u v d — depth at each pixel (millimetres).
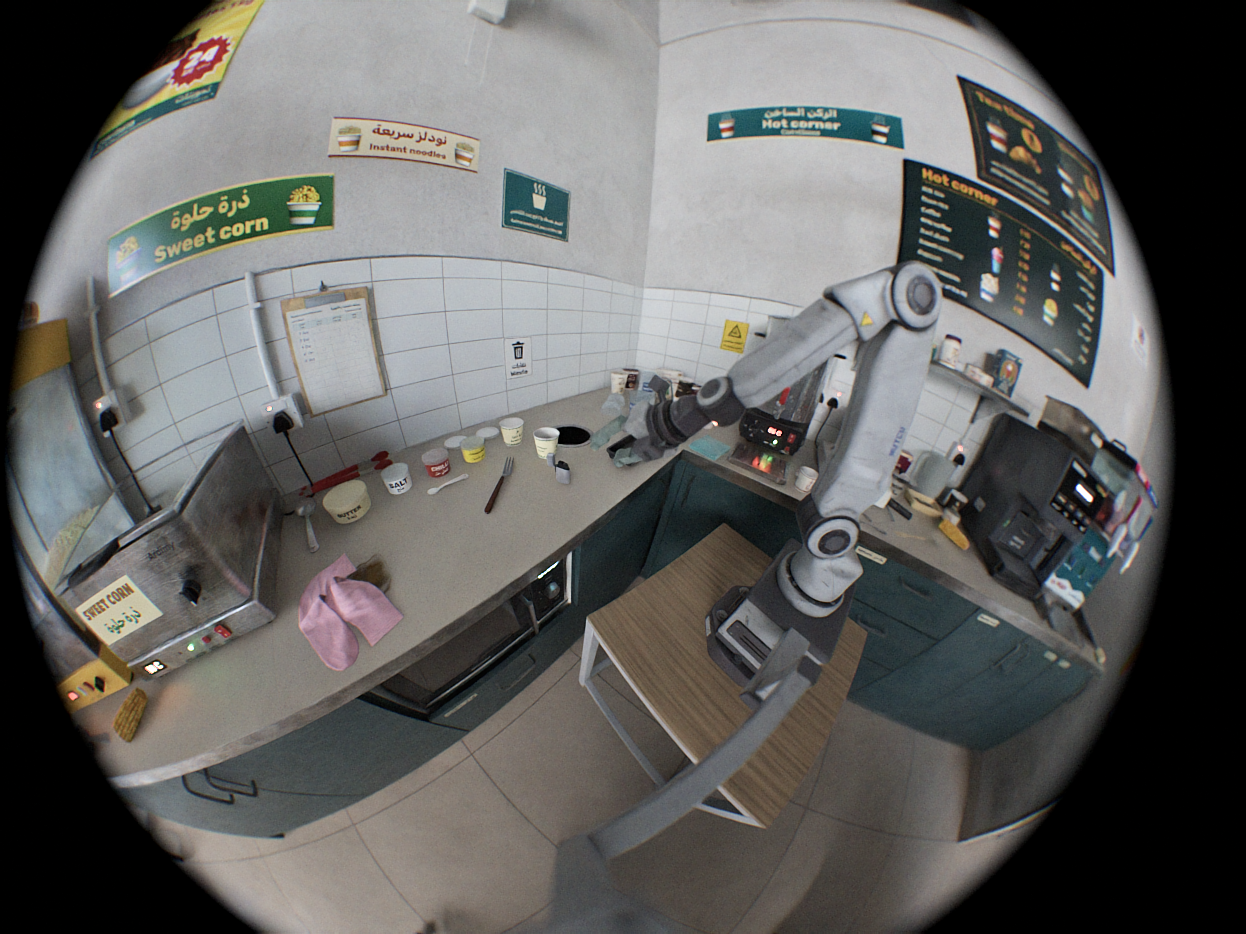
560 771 543
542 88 423
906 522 487
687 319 1196
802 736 235
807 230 670
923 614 361
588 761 581
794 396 705
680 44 410
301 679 163
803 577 296
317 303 377
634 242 1091
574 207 781
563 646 838
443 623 302
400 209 424
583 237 877
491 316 761
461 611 324
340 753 197
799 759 200
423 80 227
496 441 785
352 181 302
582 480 638
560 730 679
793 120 435
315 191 252
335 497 423
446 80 261
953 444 495
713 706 322
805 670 158
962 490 466
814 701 285
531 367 966
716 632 416
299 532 371
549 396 1102
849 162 405
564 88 459
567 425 914
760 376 226
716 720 299
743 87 449
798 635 258
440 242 544
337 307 420
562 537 474
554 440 689
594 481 637
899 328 141
